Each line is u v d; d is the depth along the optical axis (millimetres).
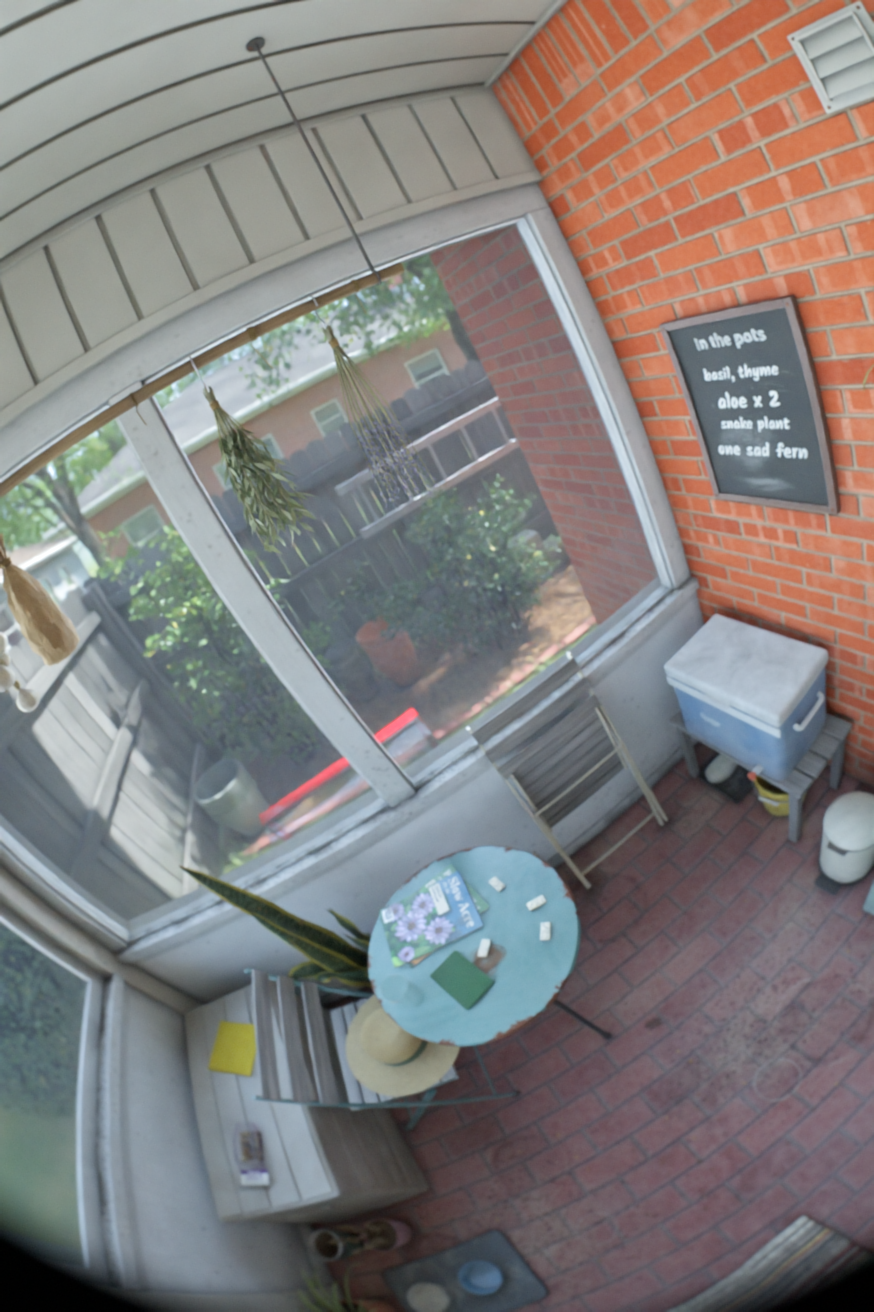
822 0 410
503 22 856
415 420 3692
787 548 1262
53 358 856
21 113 435
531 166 1267
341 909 1329
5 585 572
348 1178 465
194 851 1153
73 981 795
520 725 1454
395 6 672
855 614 1117
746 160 769
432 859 1445
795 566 1265
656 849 1560
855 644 1155
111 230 864
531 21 882
